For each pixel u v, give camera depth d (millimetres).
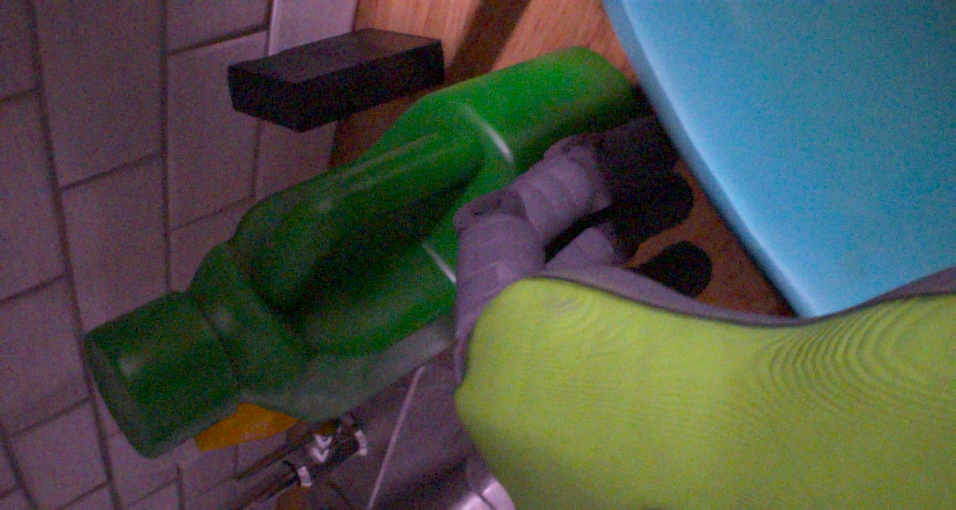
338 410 358
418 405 720
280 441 938
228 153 538
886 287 127
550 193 159
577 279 101
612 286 98
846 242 129
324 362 313
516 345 100
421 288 341
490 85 354
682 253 181
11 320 484
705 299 421
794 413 67
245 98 460
